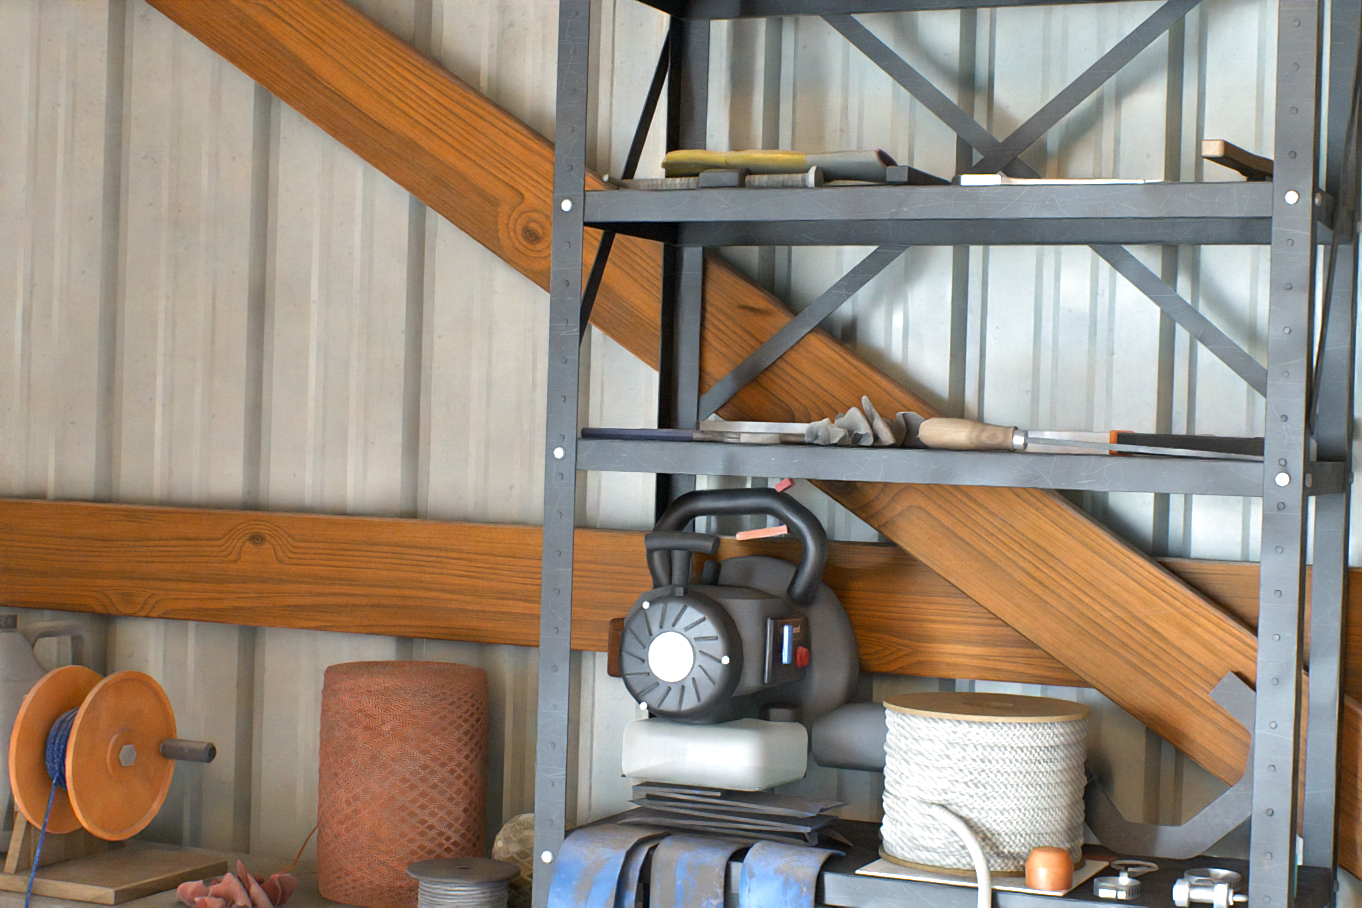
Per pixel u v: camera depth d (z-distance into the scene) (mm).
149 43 2956
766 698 2427
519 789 2741
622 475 2685
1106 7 2459
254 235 2896
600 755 2695
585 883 2234
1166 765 2448
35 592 2980
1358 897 2350
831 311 2491
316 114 2763
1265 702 2011
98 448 2991
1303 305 1998
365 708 2544
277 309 2876
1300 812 2298
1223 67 2406
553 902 2245
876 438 2192
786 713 2356
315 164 2855
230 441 2904
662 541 2279
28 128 3037
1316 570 2281
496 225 2665
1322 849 2278
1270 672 2009
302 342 2861
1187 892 2047
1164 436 2172
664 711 2269
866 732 2389
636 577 2635
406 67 2713
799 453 2190
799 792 2596
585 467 2280
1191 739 2342
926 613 2496
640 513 2675
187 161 2931
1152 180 2092
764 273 2622
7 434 3047
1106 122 2459
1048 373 2484
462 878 2371
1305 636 2335
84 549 2949
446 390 2779
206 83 2921
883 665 2516
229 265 2905
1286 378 2004
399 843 2538
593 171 2648
